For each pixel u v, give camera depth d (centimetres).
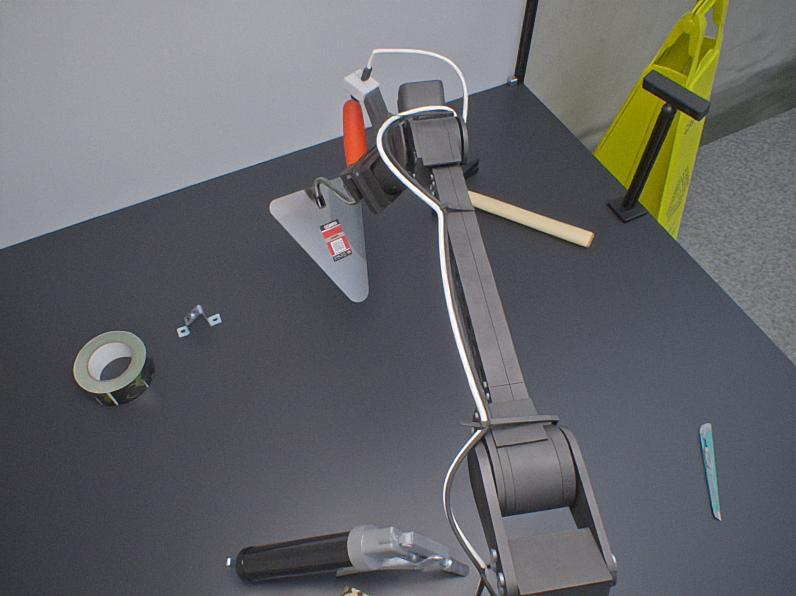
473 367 52.6
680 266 124.3
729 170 245.8
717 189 240.0
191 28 113.3
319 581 92.5
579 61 181.3
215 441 105.4
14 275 126.8
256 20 117.6
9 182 120.5
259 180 140.7
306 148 146.4
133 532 97.1
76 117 116.5
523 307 119.5
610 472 100.8
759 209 233.7
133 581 92.9
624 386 109.5
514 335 116.0
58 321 120.1
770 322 205.2
